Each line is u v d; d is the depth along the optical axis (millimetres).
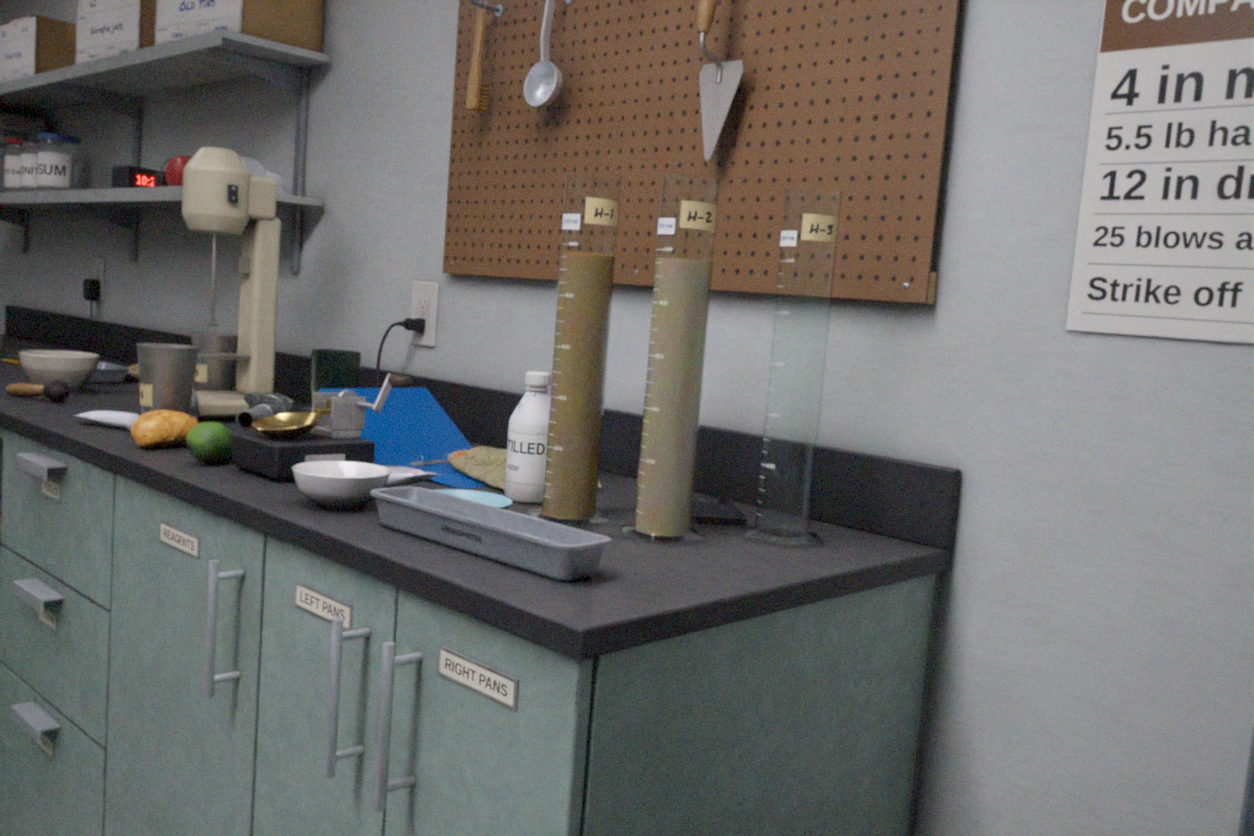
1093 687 1261
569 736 950
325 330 2386
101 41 2615
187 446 1533
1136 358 1222
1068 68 1267
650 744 1016
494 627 1017
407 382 1506
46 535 1819
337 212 2344
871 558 1279
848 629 1242
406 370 2181
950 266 1373
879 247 1415
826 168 1468
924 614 1367
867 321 1457
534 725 981
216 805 1413
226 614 1384
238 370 2106
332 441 1515
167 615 1503
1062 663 1285
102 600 1660
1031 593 1309
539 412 1438
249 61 2322
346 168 2317
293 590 1268
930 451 1397
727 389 1622
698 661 1052
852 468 1451
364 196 2272
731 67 1540
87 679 1707
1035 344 1300
